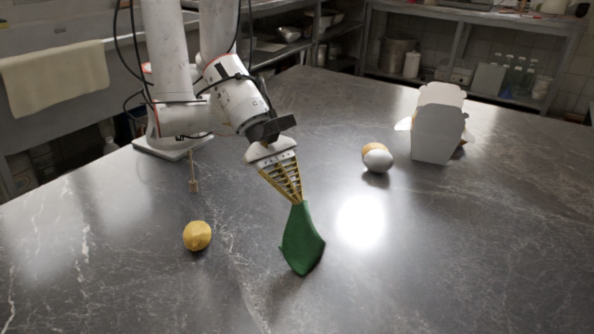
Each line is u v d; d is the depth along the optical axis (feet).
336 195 3.123
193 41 6.464
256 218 2.836
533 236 2.797
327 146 3.817
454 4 9.763
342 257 2.537
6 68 4.109
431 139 3.469
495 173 3.519
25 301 2.145
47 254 2.448
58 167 6.703
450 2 9.788
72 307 2.125
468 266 2.516
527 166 3.651
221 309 2.156
